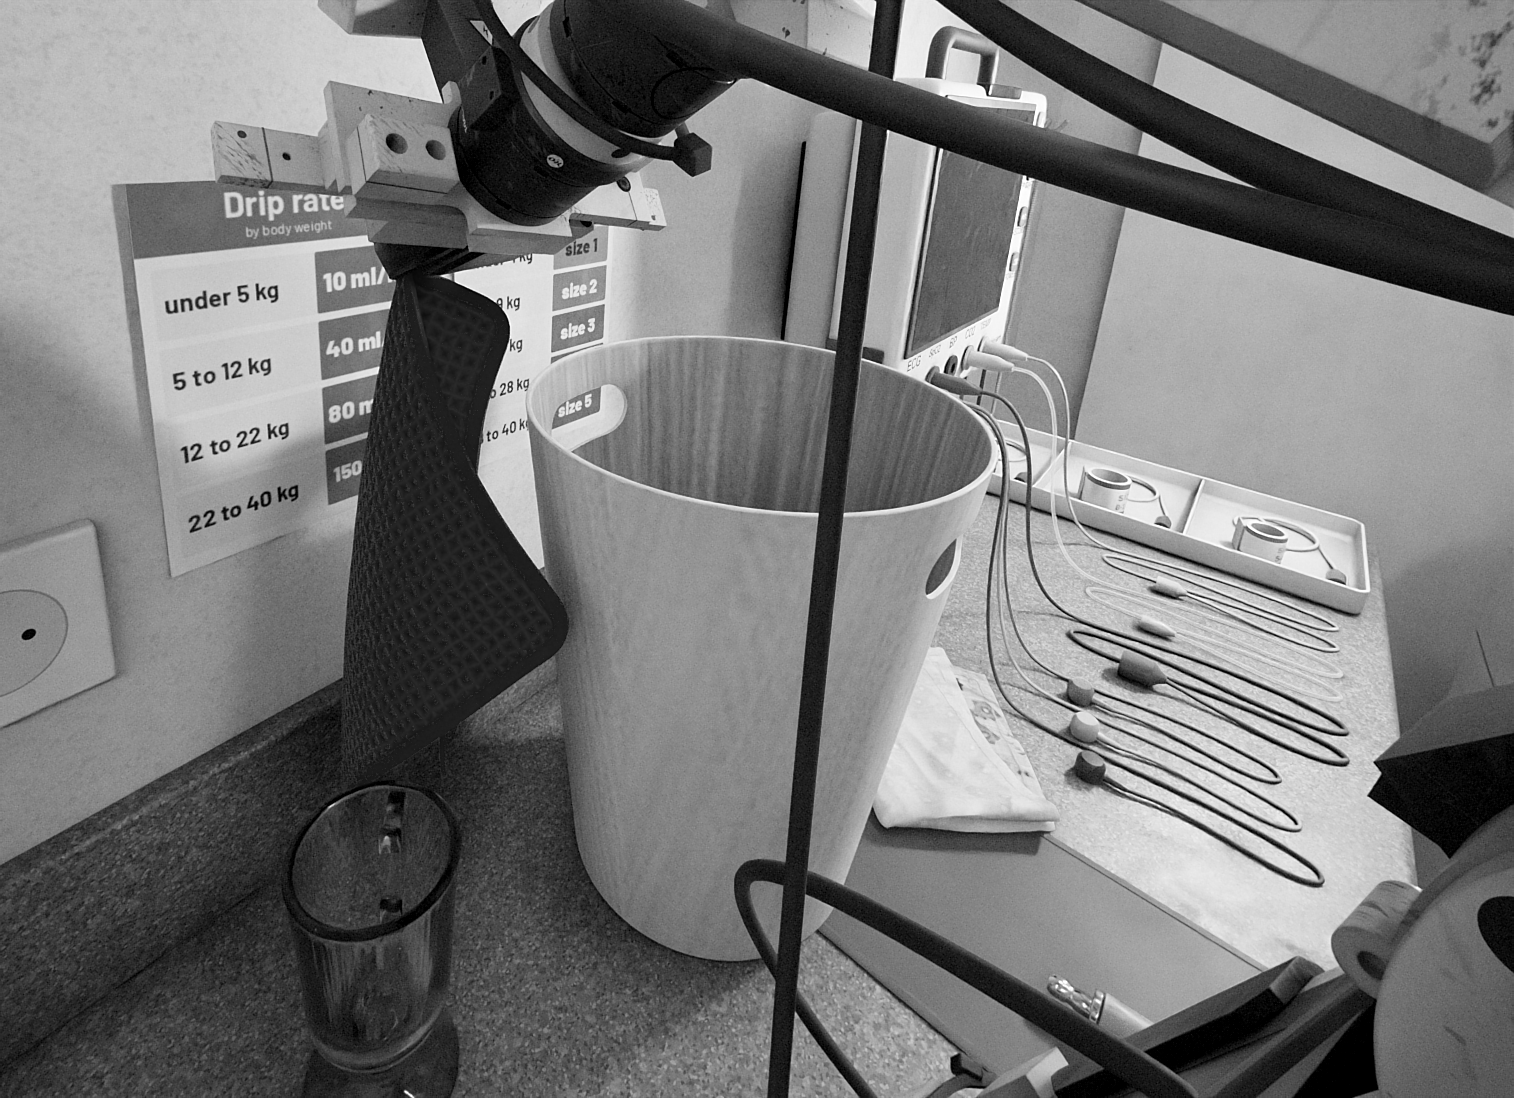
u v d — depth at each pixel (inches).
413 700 15.09
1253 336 52.57
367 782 15.78
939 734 23.54
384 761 15.46
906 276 25.73
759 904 16.60
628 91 9.28
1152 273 55.72
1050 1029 4.72
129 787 16.26
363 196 10.24
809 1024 9.67
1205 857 20.42
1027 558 33.92
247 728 18.06
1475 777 3.68
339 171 10.32
